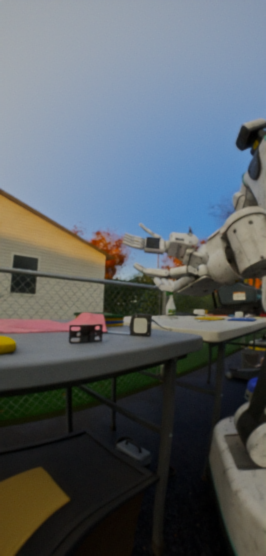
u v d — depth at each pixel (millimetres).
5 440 928
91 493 418
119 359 391
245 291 1643
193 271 381
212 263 363
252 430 475
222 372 801
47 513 344
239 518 340
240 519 337
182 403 1643
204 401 1664
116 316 817
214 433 652
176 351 514
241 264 313
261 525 305
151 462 905
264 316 1527
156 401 1688
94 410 1481
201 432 1186
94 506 371
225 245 361
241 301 1660
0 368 251
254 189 660
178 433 1191
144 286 2085
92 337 469
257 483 368
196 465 860
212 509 582
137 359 423
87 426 1243
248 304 1654
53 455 565
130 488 441
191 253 808
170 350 498
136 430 1231
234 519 351
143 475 506
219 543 495
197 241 834
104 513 361
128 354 408
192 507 595
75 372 328
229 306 1774
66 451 599
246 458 590
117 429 1234
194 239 842
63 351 366
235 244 326
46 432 1106
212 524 535
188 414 1446
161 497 488
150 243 867
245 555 326
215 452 585
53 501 372
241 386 1948
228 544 375
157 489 502
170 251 857
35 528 322
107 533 390
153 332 680
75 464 536
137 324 596
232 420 709
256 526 310
